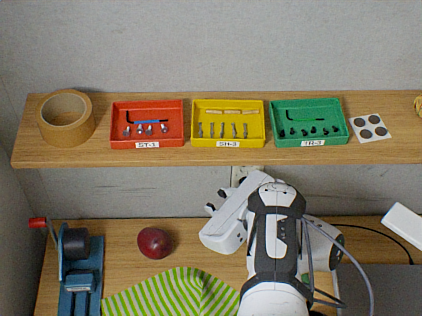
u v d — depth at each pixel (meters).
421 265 1.295
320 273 1.324
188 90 1.075
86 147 0.985
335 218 1.419
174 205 1.399
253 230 0.920
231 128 1.012
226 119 1.025
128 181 1.312
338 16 0.942
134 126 1.013
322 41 0.984
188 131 1.010
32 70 1.025
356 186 1.349
